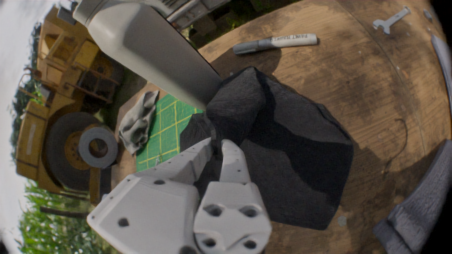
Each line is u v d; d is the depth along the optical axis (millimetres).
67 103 1657
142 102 341
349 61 142
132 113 341
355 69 135
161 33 130
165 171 74
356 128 123
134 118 340
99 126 367
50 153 1263
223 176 70
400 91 86
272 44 207
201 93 203
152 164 295
